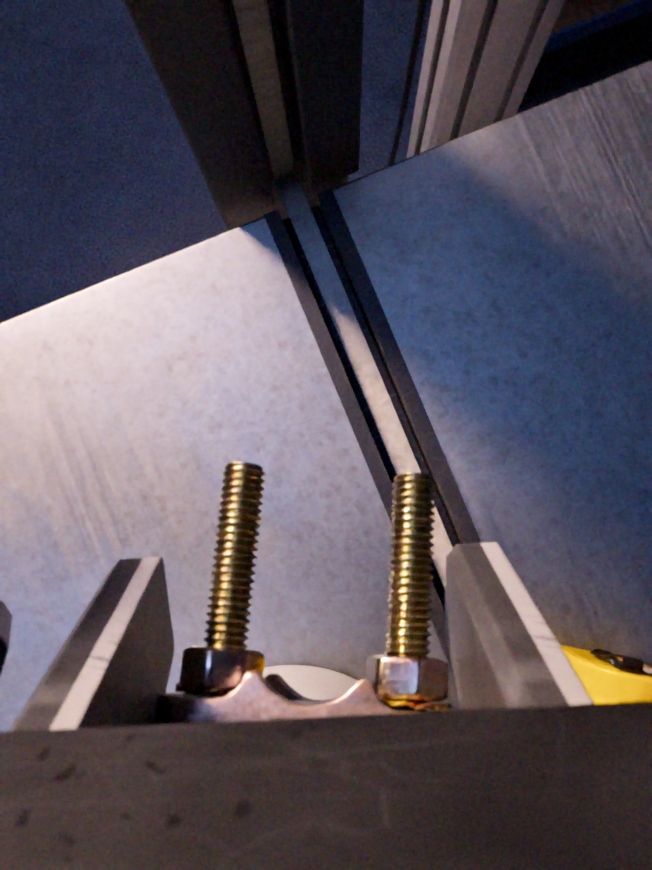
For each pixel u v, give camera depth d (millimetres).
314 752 64
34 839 57
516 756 63
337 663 373
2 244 1217
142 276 390
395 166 392
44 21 1245
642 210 389
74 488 382
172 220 1216
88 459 383
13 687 375
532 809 58
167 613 133
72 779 62
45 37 1243
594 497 378
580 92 394
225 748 65
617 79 394
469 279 387
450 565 127
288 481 381
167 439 383
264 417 383
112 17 1244
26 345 388
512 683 91
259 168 362
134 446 383
